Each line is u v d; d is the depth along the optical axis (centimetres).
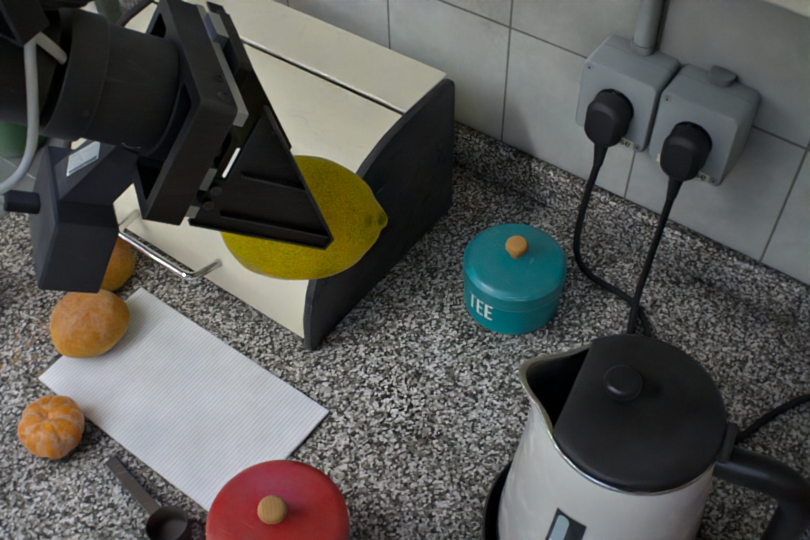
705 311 89.3
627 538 58.2
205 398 83.9
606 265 93.5
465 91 96.4
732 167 78.5
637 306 87.6
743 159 79.8
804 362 85.1
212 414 82.7
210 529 64.8
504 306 84.4
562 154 93.7
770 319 88.4
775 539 59.5
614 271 92.9
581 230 88.8
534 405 59.4
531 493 62.2
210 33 44.0
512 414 82.5
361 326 89.3
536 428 59.8
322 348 87.7
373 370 86.0
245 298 89.8
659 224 82.5
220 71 41.6
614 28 79.2
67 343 84.5
